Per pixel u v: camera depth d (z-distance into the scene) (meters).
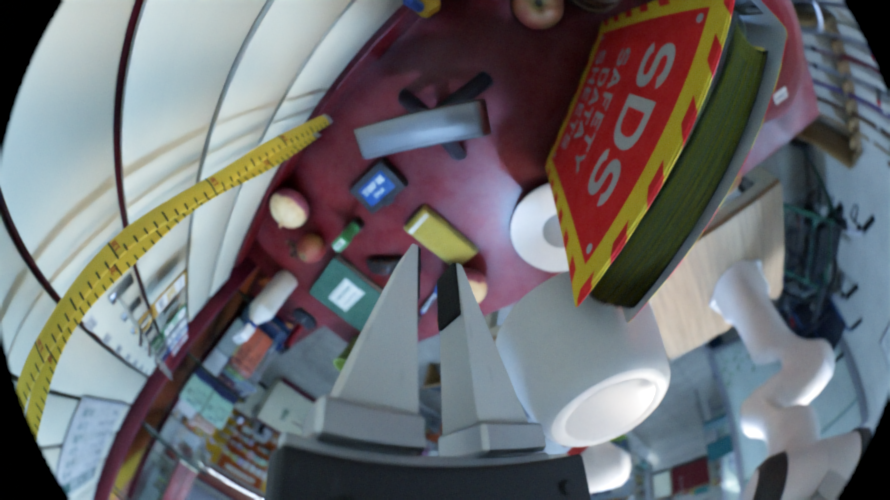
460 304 0.128
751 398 0.288
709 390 2.142
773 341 0.287
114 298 0.142
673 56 0.124
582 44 0.320
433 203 0.528
